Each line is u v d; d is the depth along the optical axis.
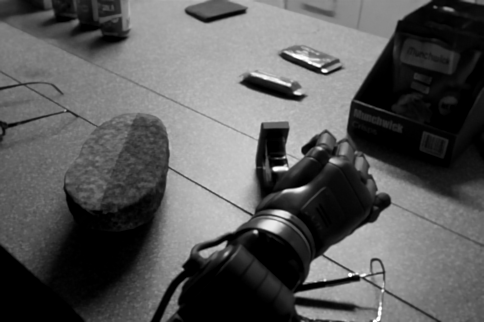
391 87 0.897
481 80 0.945
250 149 0.887
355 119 0.907
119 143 0.775
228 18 1.351
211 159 0.867
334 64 1.117
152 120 0.829
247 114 0.977
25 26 1.334
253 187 0.807
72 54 1.197
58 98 1.038
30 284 0.690
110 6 1.208
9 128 0.953
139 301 0.638
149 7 1.424
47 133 0.938
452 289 0.644
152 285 0.658
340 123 0.946
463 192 0.788
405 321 0.608
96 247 0.712
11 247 0.715
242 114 0.977
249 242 0.437
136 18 1.363
